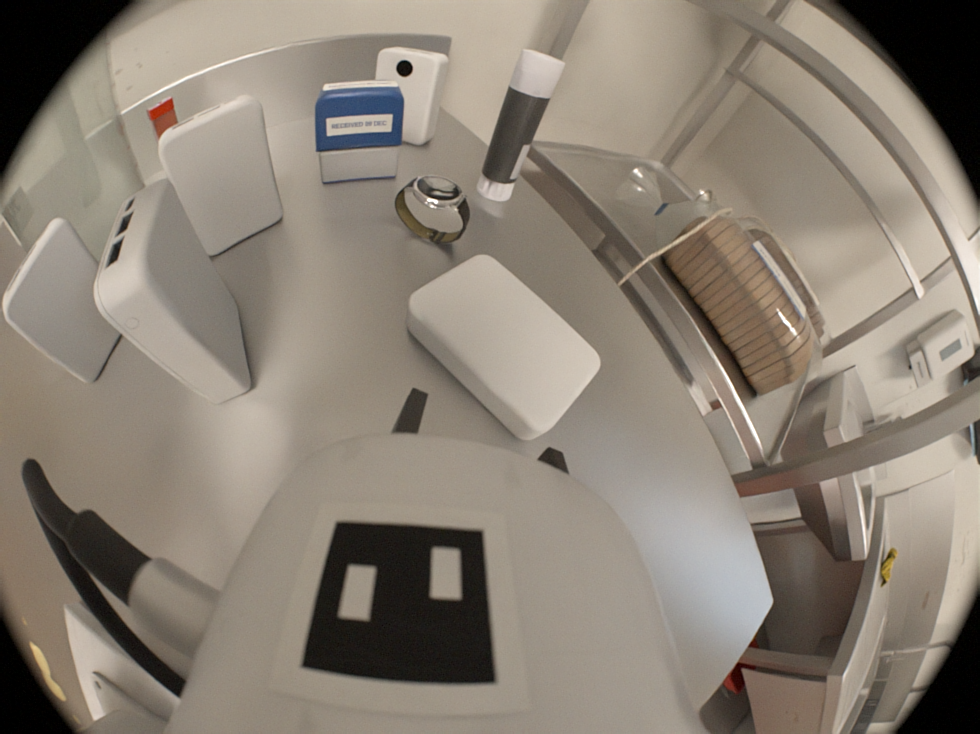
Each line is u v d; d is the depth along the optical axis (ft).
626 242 1.083
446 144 0.815
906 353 0.966
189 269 0.257
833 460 0.559
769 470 0.819
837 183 1.048
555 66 0.389
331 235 0.570
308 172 0.632
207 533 0.328
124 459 0.305
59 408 0.249
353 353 0.494
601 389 0.596
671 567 0.497
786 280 0.852
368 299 0.537
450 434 0.488
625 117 1.462
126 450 0.311
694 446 0.616
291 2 0.299
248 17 0.263
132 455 0.314
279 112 0.664
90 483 0.254
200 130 0.244
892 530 1.123
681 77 1.124
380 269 0.567
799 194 1.449
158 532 0.294
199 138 0.255
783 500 2.610
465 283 0.507
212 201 0.376
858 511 1.098
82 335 0.248
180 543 0.304
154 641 0.211
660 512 0.534
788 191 1.531
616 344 0.653
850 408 1.519
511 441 0.510
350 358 0.489
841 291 1.474
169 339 0.227
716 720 2.120
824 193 1.219
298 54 0.490
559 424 0.544
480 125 1.247
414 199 0.669
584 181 1.286
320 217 0.582
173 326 0.219
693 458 0.603
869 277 1.151
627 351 0.655
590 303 0.678
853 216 1.061
